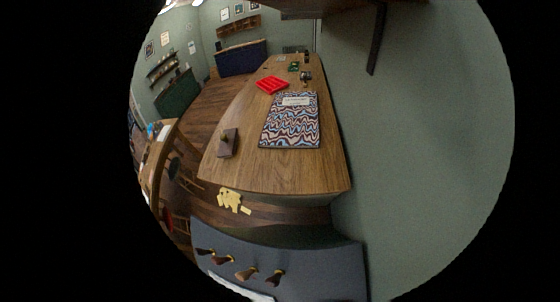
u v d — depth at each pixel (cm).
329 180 29.0
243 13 199.0
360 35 22.4
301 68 81.9
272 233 34.4
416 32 8.2
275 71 78.1
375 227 16.1
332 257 13.9
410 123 11.9
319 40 114.3
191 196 62.4
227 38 239.0
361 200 25.0
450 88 6.0
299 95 52.7
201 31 179.6
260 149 34.3
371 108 21.9
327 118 45.7
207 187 81.0
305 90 59.6
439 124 7.6
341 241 23.2
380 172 18.3
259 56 265.6
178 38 95.4
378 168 19.1
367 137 24.0
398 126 14.2
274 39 281.9
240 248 11.7
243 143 35.2
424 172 8.9
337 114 51.5
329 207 78.7
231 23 206.4
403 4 7.9
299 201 50.7
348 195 35.9
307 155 34.2
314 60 96.7
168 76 105.9
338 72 45.6
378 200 17.5
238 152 32.5
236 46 230.7
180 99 147.4
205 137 130.7
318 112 48.0
